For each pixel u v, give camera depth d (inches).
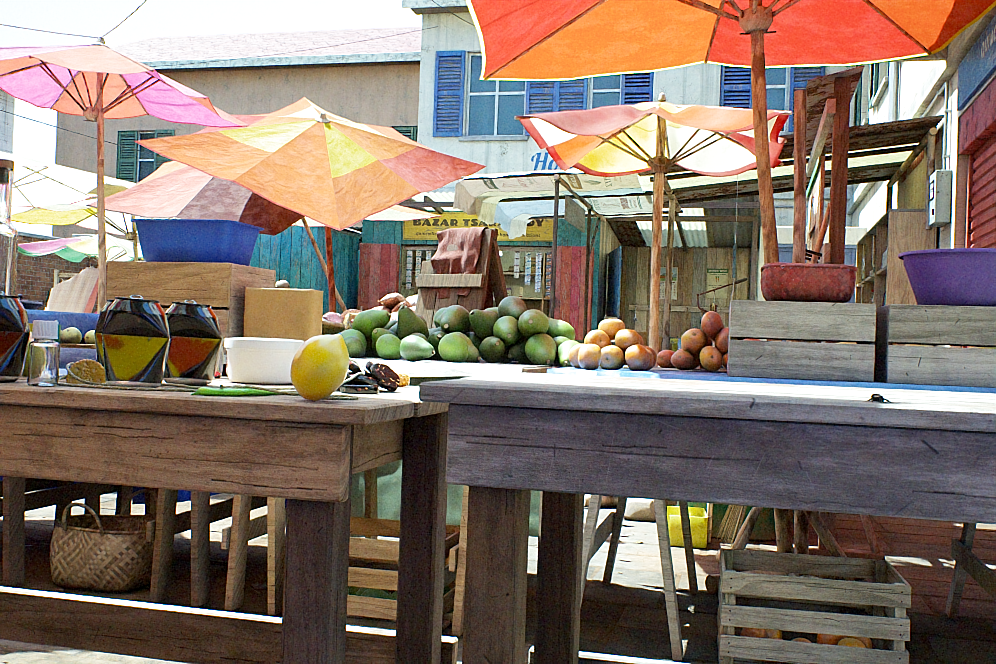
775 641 100.87
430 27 576.92
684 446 40.91
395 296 251.85
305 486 44.91
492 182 308.68
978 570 113.01
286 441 45.17
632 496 41.44
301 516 45.86
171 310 55.17
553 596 58.93
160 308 50.56
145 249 121.15
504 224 362.07
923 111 298.64
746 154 227.64
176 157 295.63
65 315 145.43
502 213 356.98
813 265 102.89
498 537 43.61
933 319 98.60
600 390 41.70
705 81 538.80
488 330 130.73
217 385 56.56
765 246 140.94
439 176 316.66
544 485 42.28
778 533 139.64
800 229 137.76
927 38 174.65
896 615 99.08
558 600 58.86
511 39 164.38
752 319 102.74
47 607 69.93
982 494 38.19
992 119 215.37
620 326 116.10
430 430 60.94
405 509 61.24
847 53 178.37
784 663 104.34
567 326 132.43
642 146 226.66
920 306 98.87
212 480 46.02
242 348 58.96
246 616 66.49
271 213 311.98
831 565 111.65
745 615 101.46
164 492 118.86
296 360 45.55
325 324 134.86
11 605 70.64
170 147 298.27
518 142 563.15
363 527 124.92
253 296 116.75
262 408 44.79
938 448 38.59
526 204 353.98
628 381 53.41
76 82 269.23
